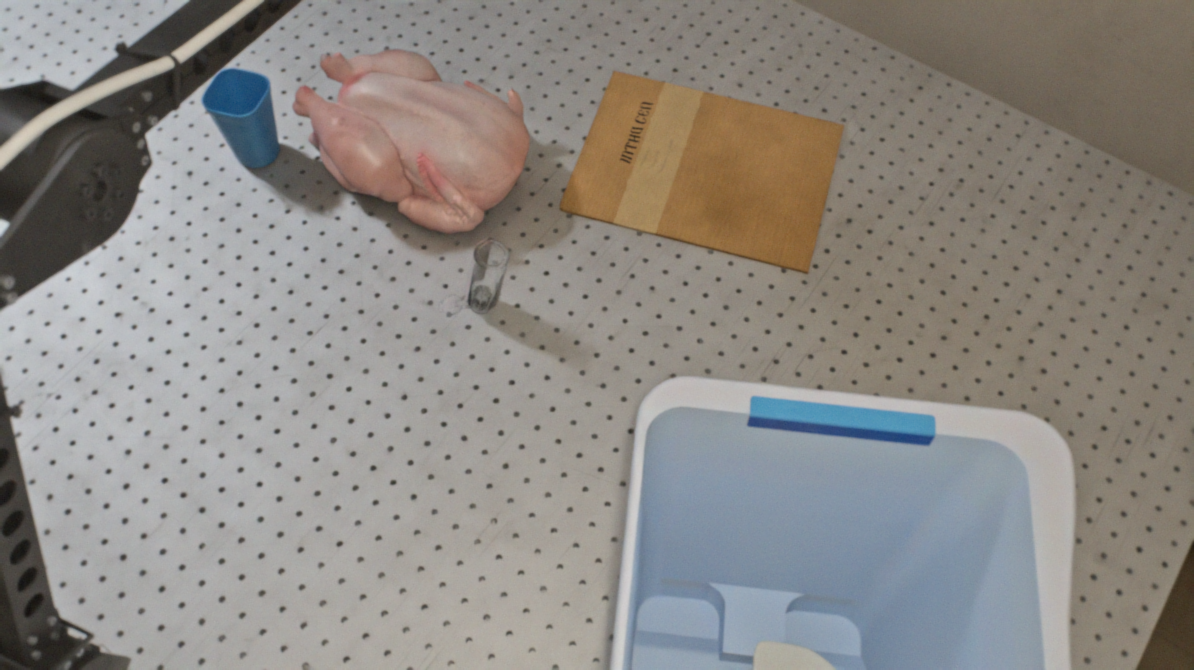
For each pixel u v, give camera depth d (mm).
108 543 997
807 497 785
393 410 1071
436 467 1041
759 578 920
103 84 597
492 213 1196
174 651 948
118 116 603
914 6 1348
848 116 1277
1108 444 1064
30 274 567
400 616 967
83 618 961
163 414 1066
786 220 1192
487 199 1145
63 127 575
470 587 982
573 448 1054
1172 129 1254
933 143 1258
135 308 1127
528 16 1353
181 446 1048
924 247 1182
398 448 1051
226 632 957
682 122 1262
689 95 1284
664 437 728
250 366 1094
